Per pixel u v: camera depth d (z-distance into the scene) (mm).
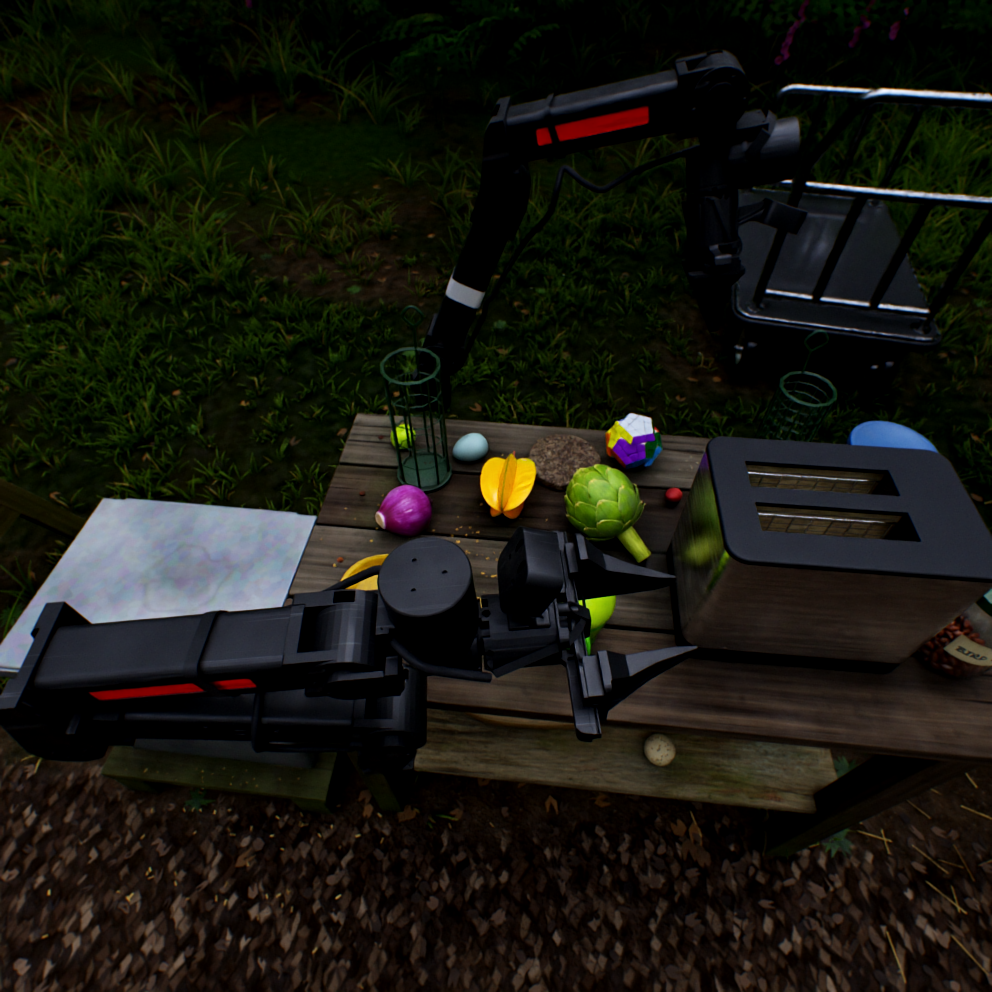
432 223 3041
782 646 661
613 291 2613
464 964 1099
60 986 1080
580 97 640
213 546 1042
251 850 1219
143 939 1123
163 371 2255
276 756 1161
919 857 1210
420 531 814
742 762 1065
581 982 1082
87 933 1130
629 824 1250
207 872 1193
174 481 1886
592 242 2905
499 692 679
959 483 608
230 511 1093
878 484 649
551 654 420
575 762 1066
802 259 2213
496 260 776
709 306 719
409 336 2395
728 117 611
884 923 1139
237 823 1251
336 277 2696
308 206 3177
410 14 4578
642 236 2948
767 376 2229
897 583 551
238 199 3240
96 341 2382
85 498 1839
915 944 1118
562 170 670
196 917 1145
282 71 4157
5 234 2945
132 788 1283
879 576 545
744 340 2133
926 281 2553
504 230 745
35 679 422
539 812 1265
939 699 671
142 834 1237
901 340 1897
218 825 1248
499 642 422
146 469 1919
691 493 694
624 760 1068
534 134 655
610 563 465
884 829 1243
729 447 642
